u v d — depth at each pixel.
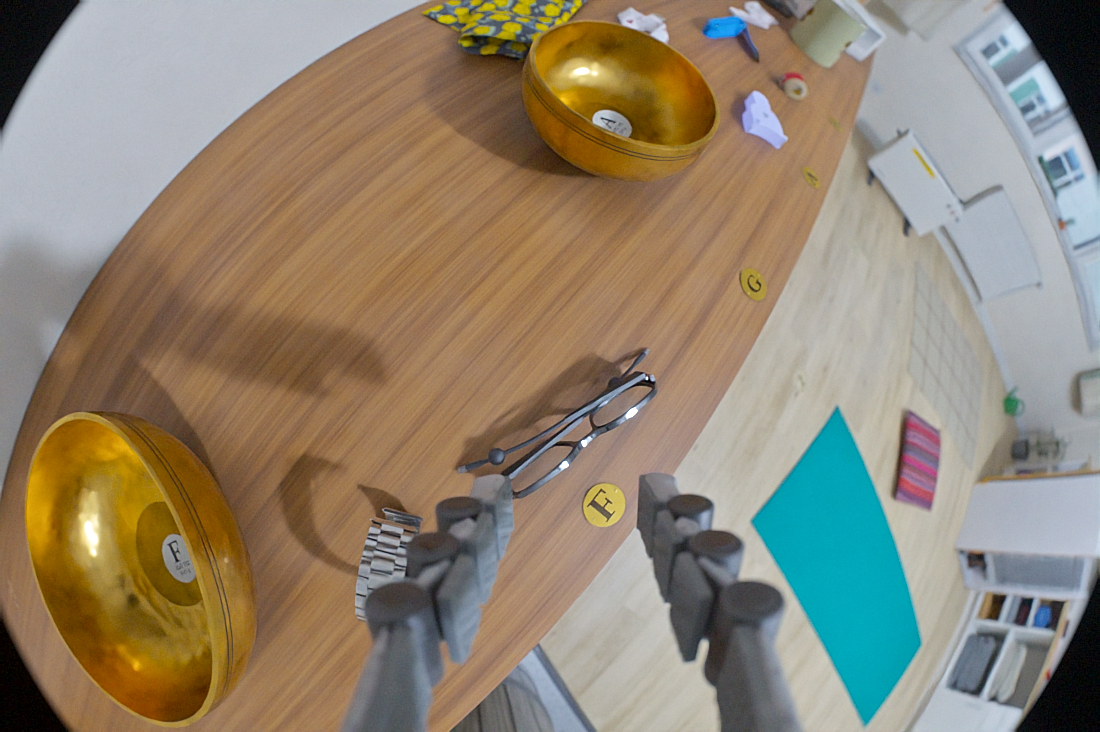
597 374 0.277
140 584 0.166
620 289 0.291
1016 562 0.960
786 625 1.117
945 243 1.748
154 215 0.227
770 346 1.263
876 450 1.316
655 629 1.035
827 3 0.345
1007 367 1.749
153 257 0.223
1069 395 1.207
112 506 0.168
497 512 0.124
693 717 1.001
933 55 0.970
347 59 0.284
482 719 0.498
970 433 1.555
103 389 0.198
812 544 1.178
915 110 1.329
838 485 1.239
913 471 1.251
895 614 1.232
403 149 0.278
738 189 0.335
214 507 0.154
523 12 0.319
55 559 0.109
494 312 0.270
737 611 0.064
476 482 0.139
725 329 0.304
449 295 0.267
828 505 1.216
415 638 0.066
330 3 0.234
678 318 0.297
